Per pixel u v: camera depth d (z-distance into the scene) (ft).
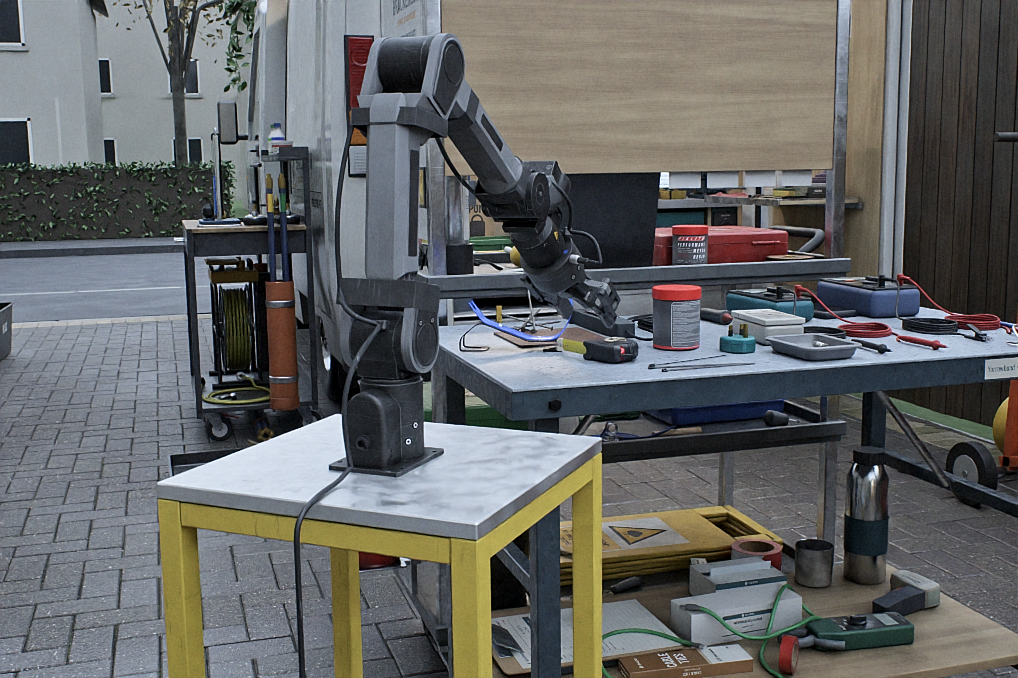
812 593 7.073
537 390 4.906
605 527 8.951
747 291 7.033
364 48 13.731
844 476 12.911
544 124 7.073
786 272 7.659
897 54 12.611
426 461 3.757
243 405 14.856
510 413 4.899
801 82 7.556
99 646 8.607
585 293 5.009
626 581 8.075
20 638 8.769
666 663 5.952
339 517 3.302
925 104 15.245
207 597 9.558
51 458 14.235
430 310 3.712
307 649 8.501
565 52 7.049
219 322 16.442
